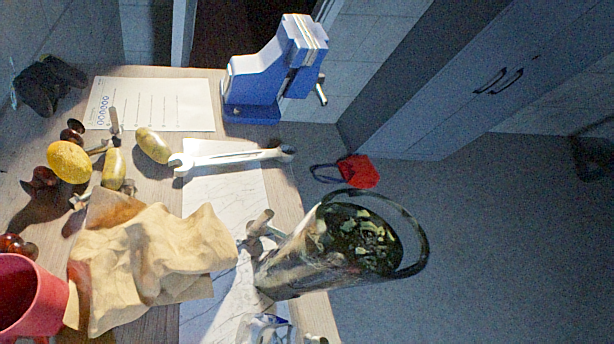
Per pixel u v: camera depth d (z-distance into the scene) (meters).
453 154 1.710
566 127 1.764
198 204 0.348
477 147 1.750
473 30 1.024
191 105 0.469
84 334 0.261
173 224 0.326
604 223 1.426
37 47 0.570
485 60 1.092
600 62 1.381
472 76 1.157
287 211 0.346
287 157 0.384
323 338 0.241
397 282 1.228
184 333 0.261
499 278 1.245
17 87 0.398
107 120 0.443
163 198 0.356
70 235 0.322
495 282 1.234
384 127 1.447
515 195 1.527
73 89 0.495
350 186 1.549
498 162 1.675
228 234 0.300
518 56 1.069
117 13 1.276
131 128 0.434
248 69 0.404
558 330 1.120
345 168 1.599
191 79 0.515
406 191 1.533
